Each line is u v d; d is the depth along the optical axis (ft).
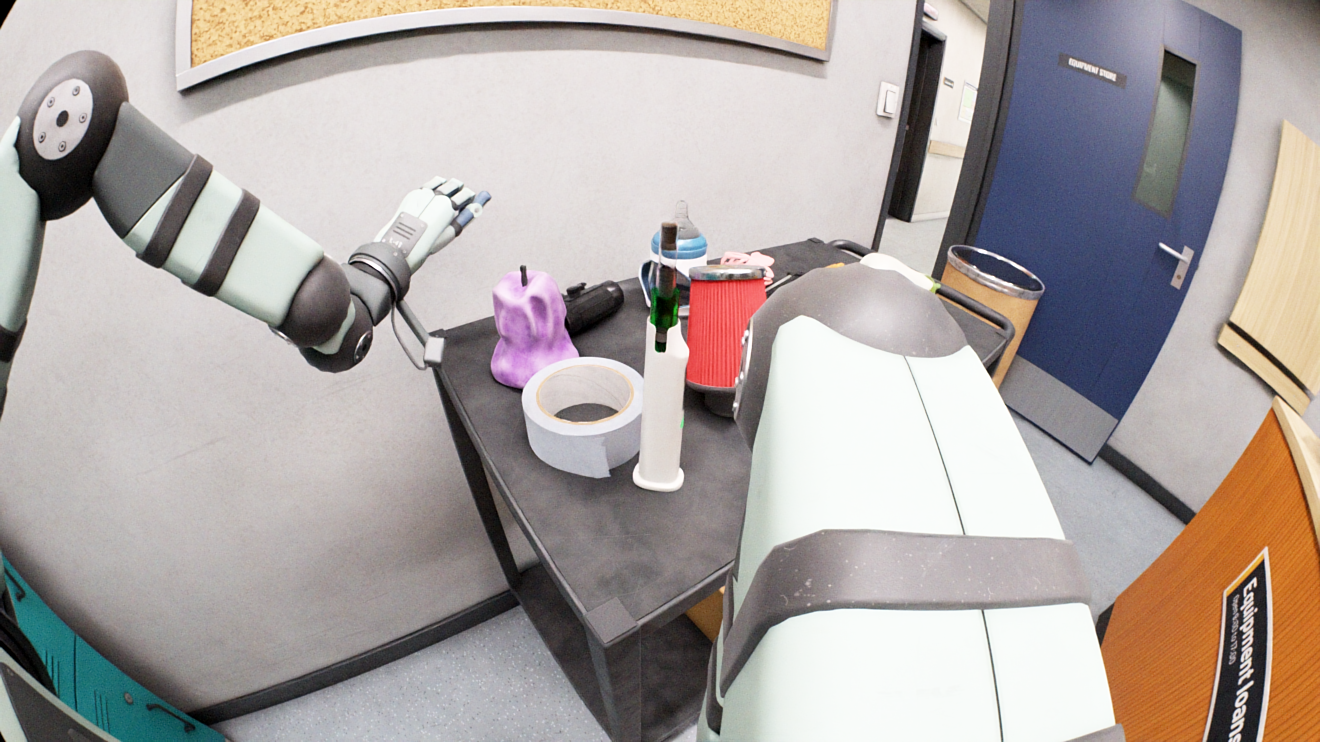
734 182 2.669
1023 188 4.923
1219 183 2.520
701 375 1.415
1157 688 1.416
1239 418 3.161
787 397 0.372
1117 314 4.351
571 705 2.854
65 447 0.757
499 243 1.996
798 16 2.167
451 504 2.579
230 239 0.561
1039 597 0.204
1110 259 4.223
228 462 1.517
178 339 1.156
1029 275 5.040
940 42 10.803
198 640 1.593
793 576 0.242
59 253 0.551
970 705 0.165
